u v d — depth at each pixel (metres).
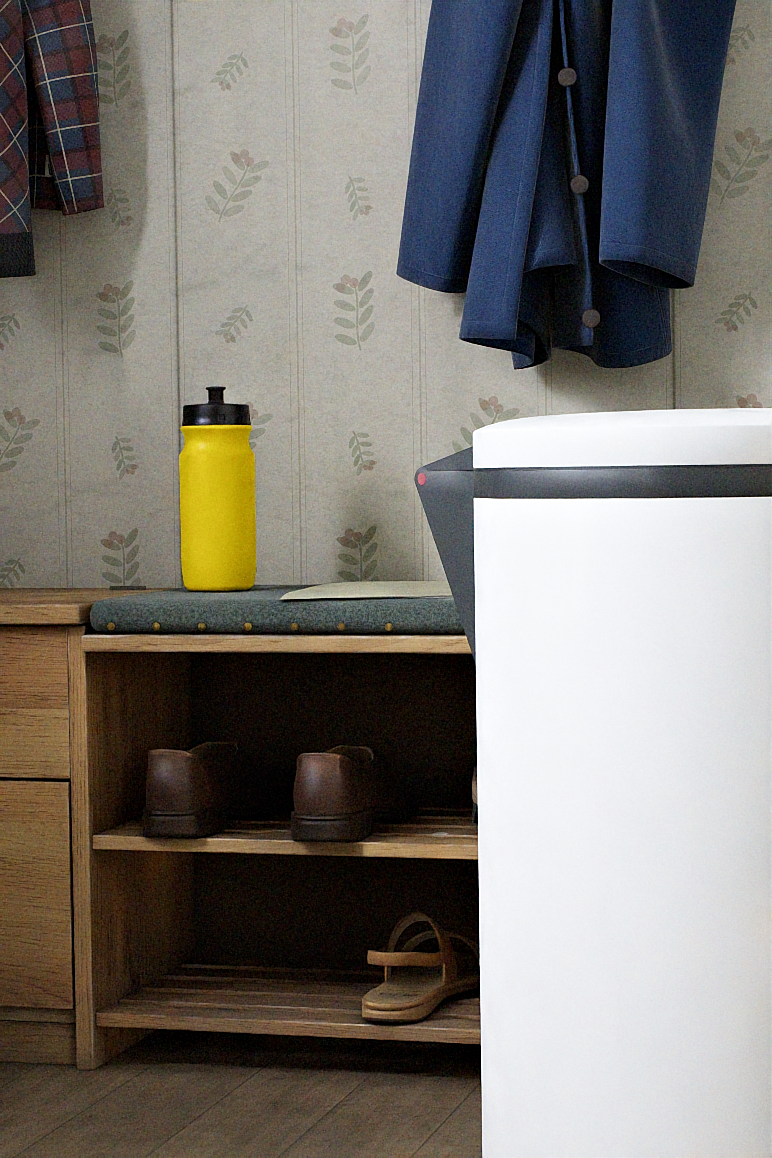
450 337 2.575
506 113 2.392
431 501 1.751
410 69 2.573
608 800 1.502
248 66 2.618
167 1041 2.493
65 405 2.690
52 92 2.577
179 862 2.607
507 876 1.568
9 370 2.705
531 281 2.444
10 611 2.362
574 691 1.512
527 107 2.374
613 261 2.389
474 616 1.724
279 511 2.632
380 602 2.276
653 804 1.490
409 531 2.596
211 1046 2.468
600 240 2.361
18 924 2.388
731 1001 1.486
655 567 1.483
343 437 2.610
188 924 2.633
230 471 2.436
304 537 2.626
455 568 1.736
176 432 2.658
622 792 1.498
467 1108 2.215
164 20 2.640
